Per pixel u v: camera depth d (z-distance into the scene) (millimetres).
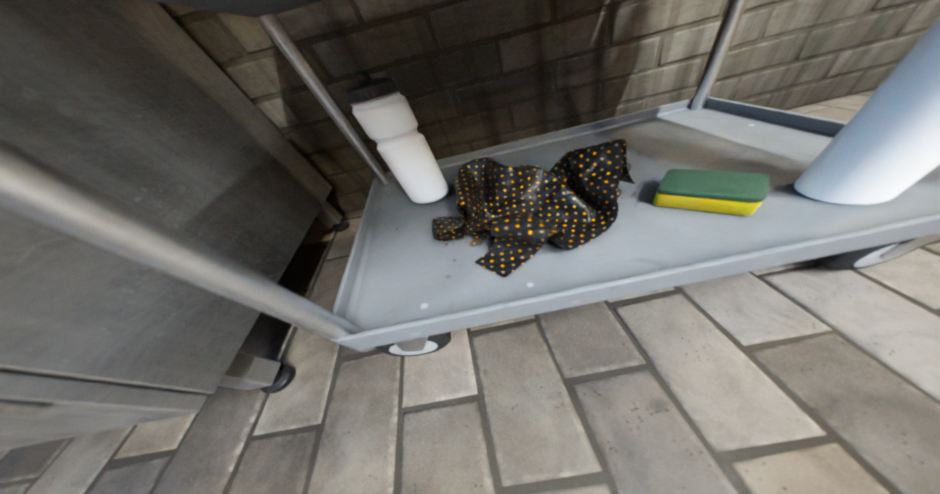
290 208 504
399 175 422
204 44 471
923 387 260
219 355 302
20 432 238
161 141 327
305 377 410
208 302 311
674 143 456
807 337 314
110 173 269
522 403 320
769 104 718
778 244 260
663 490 243
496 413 318
